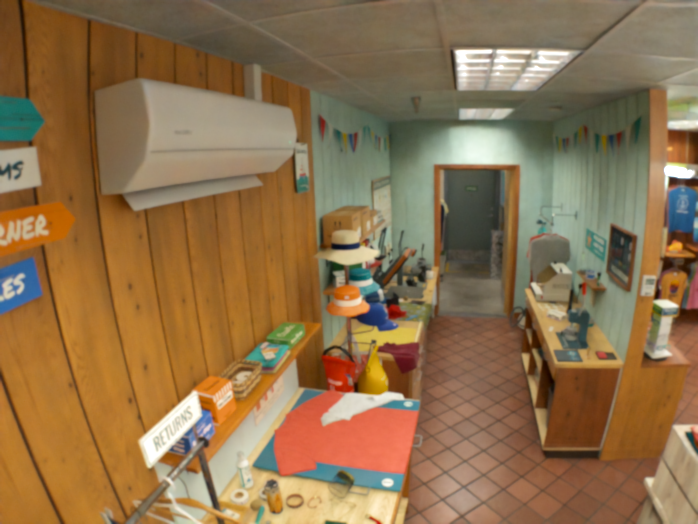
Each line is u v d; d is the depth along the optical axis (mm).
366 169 4190
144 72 1159
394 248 5817
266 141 1580
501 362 4420
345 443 1909
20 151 756
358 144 3848
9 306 748
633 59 1473
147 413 1231
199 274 1536
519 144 5044
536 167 5059
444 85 2569
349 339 2621
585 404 2657
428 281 5075
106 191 1028
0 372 735
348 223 2797
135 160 977
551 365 2805
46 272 876
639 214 2364
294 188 2413
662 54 1326
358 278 2600
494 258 7305
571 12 1051
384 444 1890
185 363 1448
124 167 992
